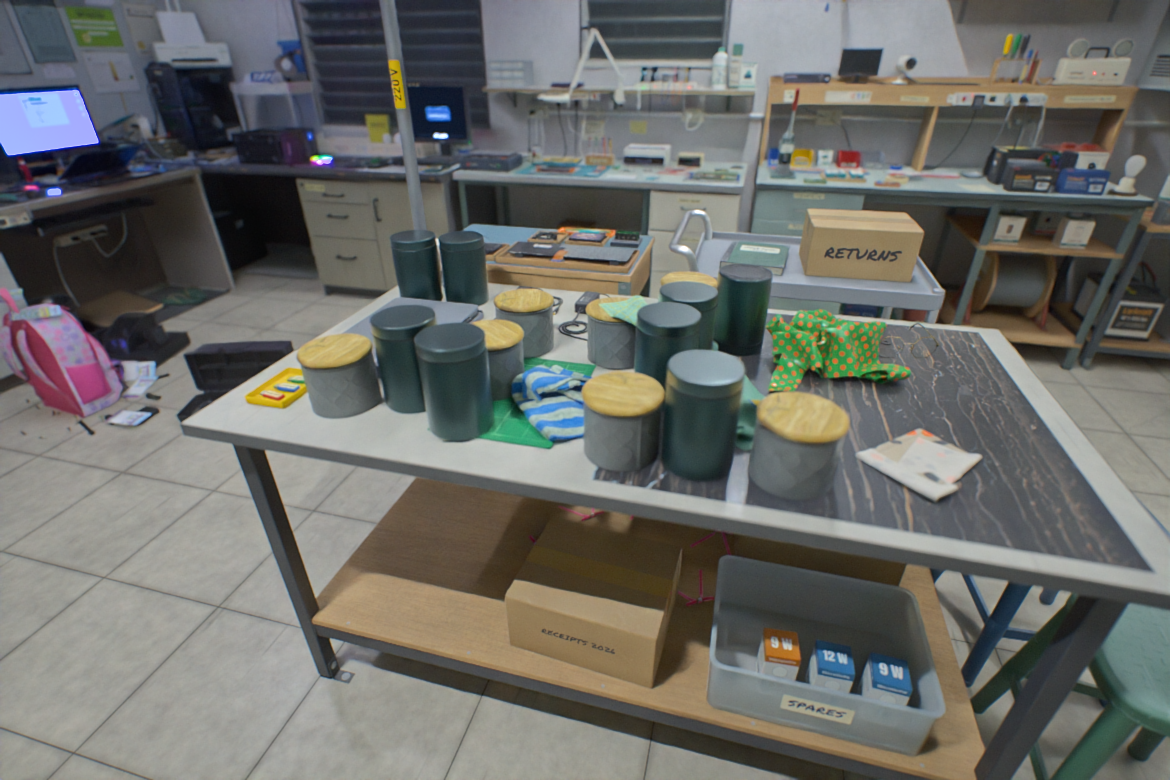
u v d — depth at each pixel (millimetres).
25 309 2284
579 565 1242
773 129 3166
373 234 3317
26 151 2968
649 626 1110
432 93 3273
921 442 957
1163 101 2700
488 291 1503
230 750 1274
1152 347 2671
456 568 1436
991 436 975
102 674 1431
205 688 1398
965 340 1296
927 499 839
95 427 2375
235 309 3459
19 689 1398
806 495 834
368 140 3745
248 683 1409
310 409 1061
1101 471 895
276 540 1187
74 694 1387
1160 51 2555
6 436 2323
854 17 2843
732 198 2775
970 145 2972
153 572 1711
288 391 1107
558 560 1255
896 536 778
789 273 1571
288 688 1397
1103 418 2398
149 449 2242
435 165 3062
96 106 3345
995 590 1640
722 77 3009
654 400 864
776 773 1228
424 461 925
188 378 2729
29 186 2747
